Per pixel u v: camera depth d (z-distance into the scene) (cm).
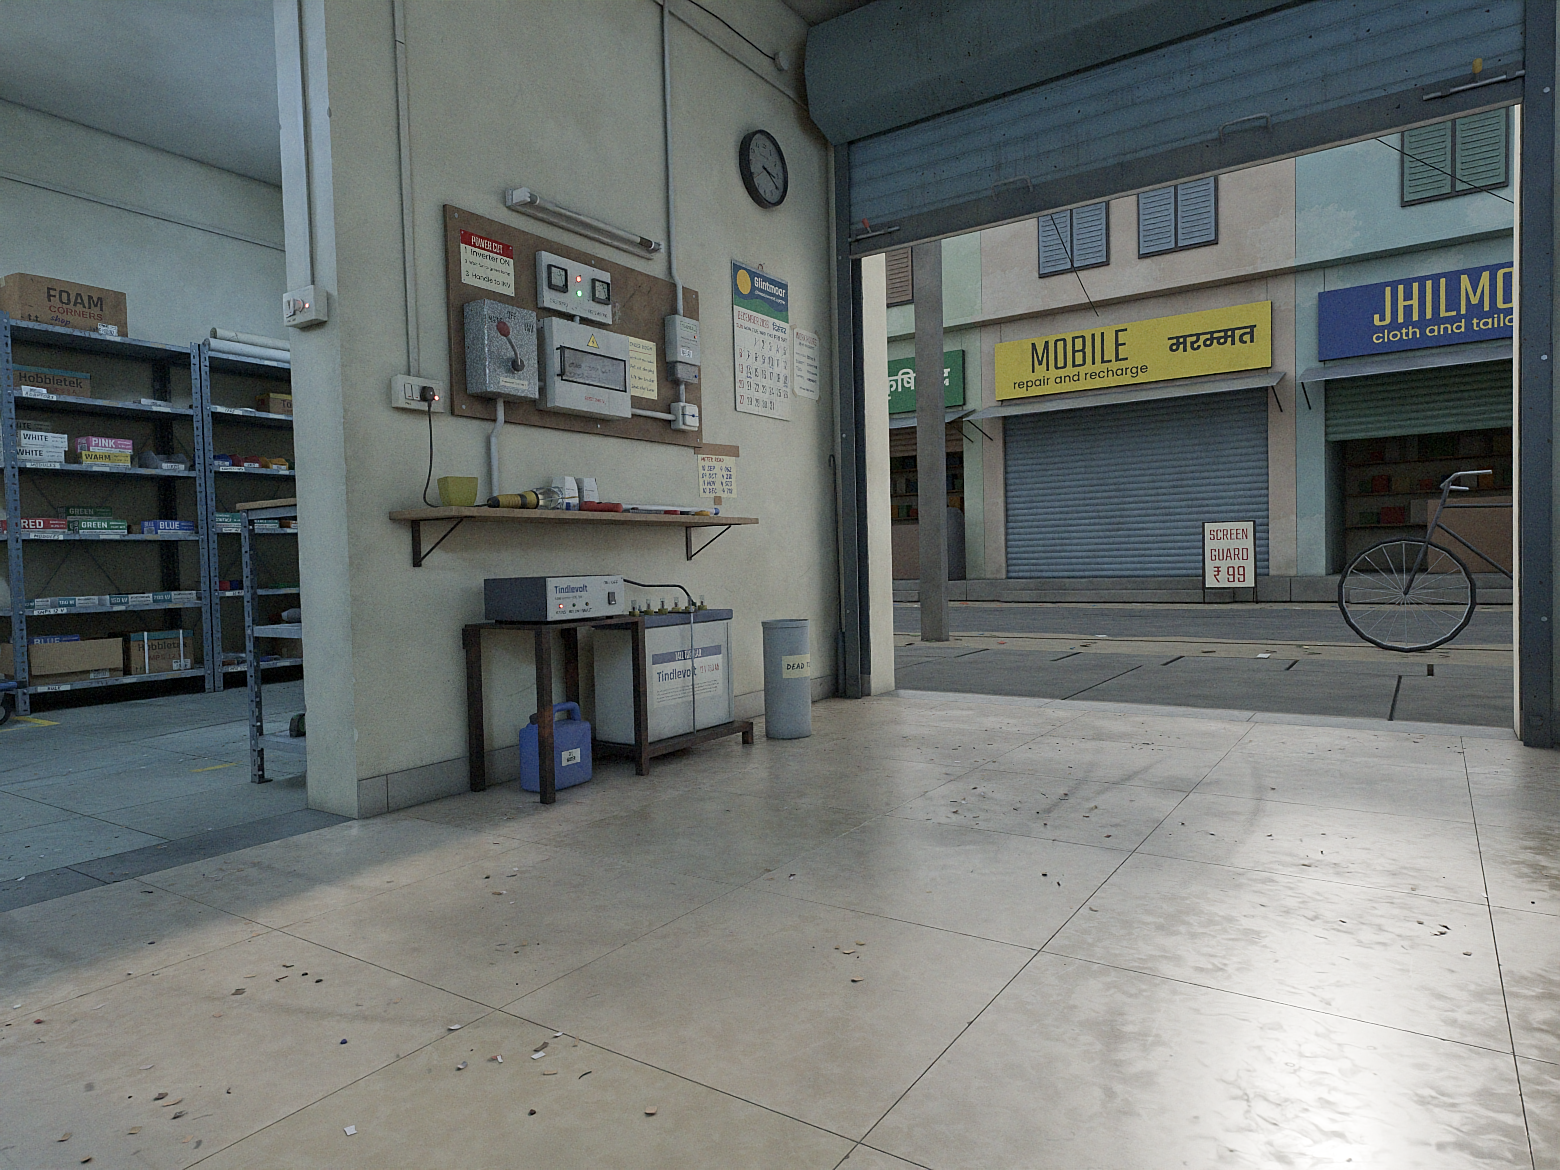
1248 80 338.9
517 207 290.1
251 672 293.3
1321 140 326.1
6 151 488.1
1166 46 356.5
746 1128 108.9
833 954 155.6
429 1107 115.0
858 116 411.4
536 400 295.9
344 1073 123.4
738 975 148.7
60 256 506.2
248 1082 122.0
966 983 144.0
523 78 295.7
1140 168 358.8
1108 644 673.2
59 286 471.1
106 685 521.0
